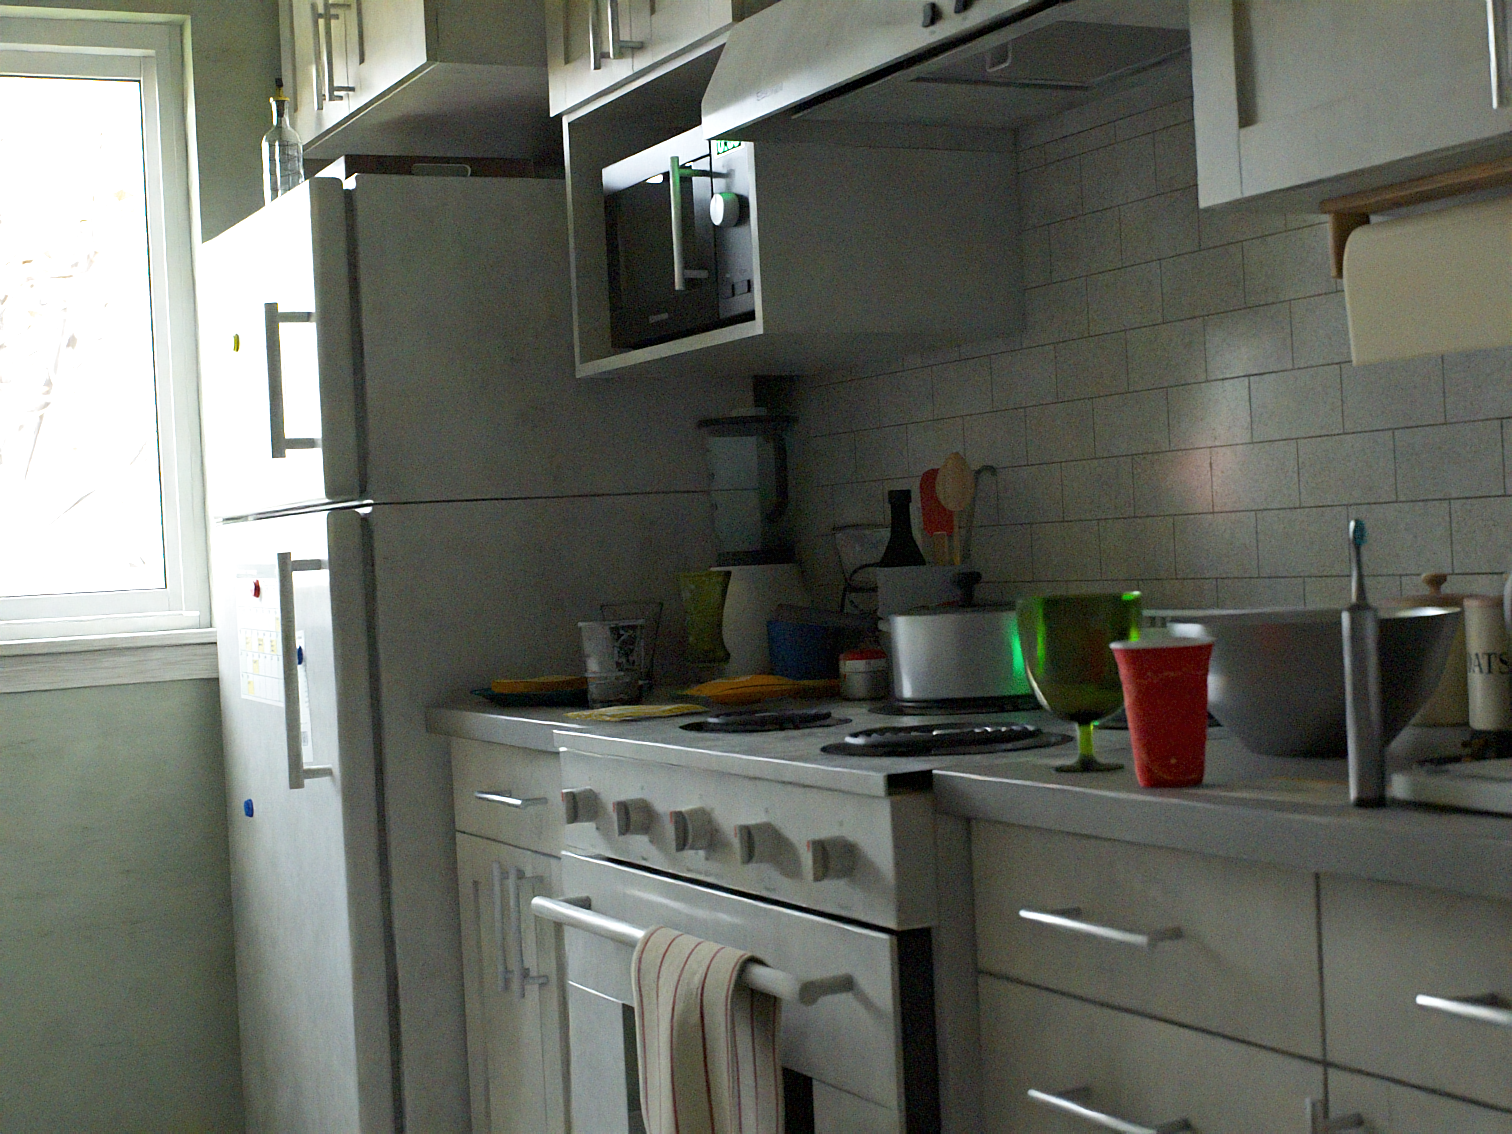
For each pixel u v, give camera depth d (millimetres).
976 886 1938
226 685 3684
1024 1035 1882
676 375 3306
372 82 3396
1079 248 2779
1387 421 2310
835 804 2003
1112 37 2406
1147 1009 1726
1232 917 1628
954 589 2853
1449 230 1893
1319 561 2415
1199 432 2587
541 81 3342
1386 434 2312
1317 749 1855
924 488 2961
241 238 3450
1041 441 2876
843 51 2371
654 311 3031
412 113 3527
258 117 3838
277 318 3121
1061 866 1821
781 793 2096
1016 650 2544
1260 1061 1607
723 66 2669
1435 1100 1450
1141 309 2673
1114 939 1685
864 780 1941
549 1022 2875
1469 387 2204
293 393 3228
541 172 4069
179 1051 3760
